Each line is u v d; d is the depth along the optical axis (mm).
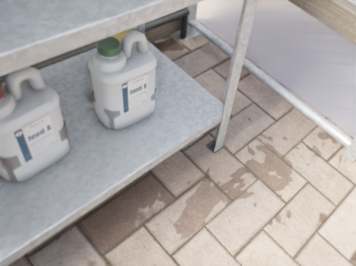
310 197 1135
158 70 1110
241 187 1110
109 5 562
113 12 553
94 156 882
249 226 1034
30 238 742
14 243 732
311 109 1300
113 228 961
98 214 977
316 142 1288
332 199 1148
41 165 809
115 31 565
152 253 938
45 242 913
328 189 1168
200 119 1018
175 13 1391
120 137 929
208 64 1438
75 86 1008
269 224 1051
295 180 1166
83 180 838
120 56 812
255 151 1208
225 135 1227
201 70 1408
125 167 878
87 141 904
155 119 987
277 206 1092
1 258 712
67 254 903
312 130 1324
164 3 606
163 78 1092
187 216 1019
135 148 917
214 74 1408
